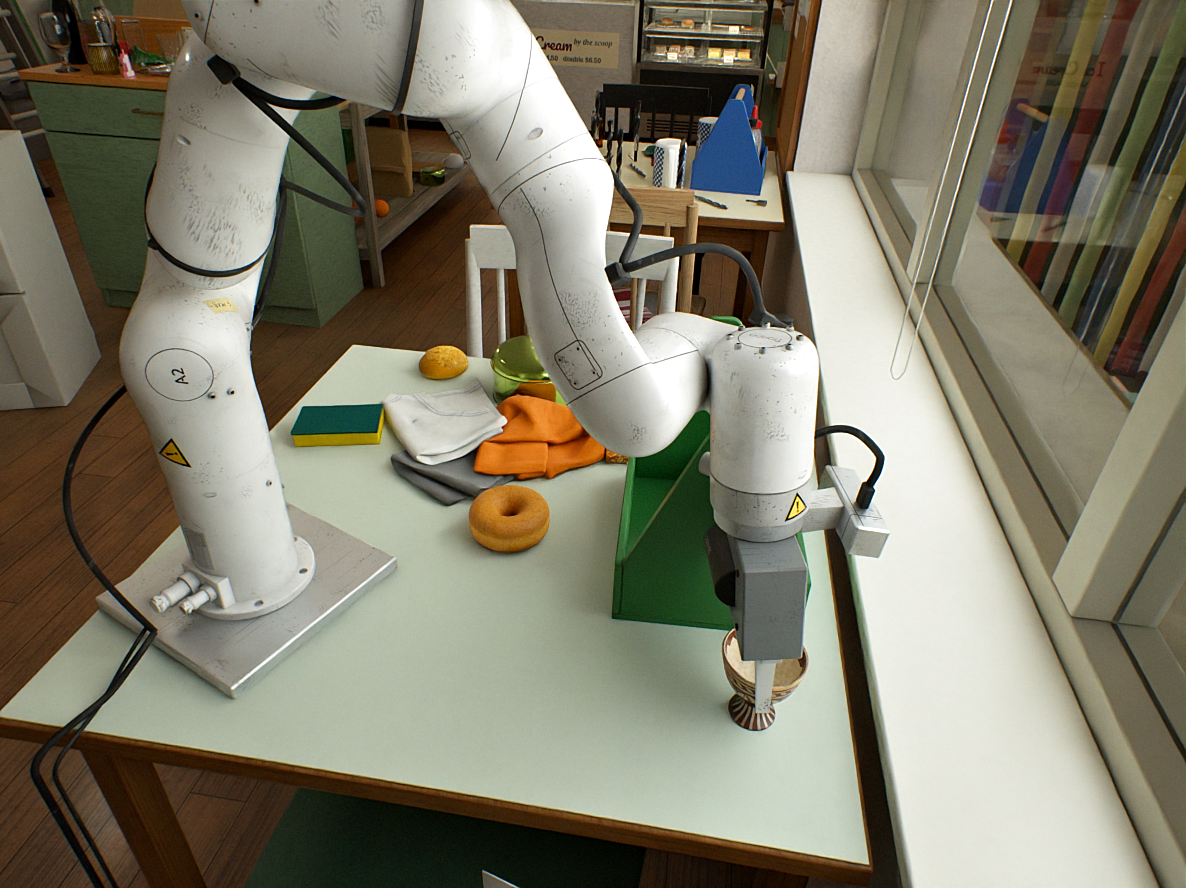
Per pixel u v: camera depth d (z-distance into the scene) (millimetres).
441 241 3917
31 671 1645
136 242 2954
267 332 3003
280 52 466
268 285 761
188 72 552
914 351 1285
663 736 690
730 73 5358
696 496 709
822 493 608
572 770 660
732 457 555
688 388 535
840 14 2018
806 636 793
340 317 3136
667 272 1423
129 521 2052
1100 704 674
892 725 675
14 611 1782
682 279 1775
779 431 534
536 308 521
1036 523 862
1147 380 661
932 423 1096
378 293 3349
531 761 666
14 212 2306
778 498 559
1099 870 577
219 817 1390
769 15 5141
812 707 721
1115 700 665
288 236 2841
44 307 2427
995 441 1000
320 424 1055
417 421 1088
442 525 922
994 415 1055
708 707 717
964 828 600
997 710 692
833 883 866
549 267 513
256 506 735
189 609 741
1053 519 869
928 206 1391
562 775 656
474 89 467
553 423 1074
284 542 784
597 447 1037
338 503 951
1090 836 599
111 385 2634
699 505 714
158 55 2990
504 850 894
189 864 898
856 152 2180
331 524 918
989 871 573
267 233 635
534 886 862
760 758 675
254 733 682
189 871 900
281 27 458
